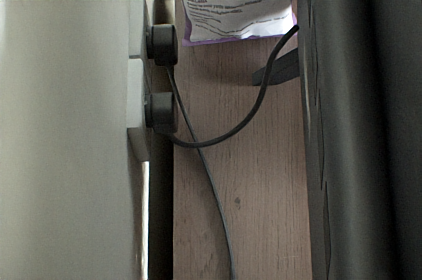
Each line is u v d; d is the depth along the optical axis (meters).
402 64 0.538
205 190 1.109
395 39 0.562
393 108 0.586
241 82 1.168
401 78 0.545
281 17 1.154
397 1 0.545
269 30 1.173
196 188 1.111
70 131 0.693
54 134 0.640
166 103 1.004
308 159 0.913
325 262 0.689
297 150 1.122
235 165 1.120
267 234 1.079
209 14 1.128
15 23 0.549
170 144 1.403
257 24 1.160
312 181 0.848
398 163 0.575
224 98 1.160
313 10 0.700
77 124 0.720
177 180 1.117
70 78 0.701
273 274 1.057
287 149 1.124
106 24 0.873
